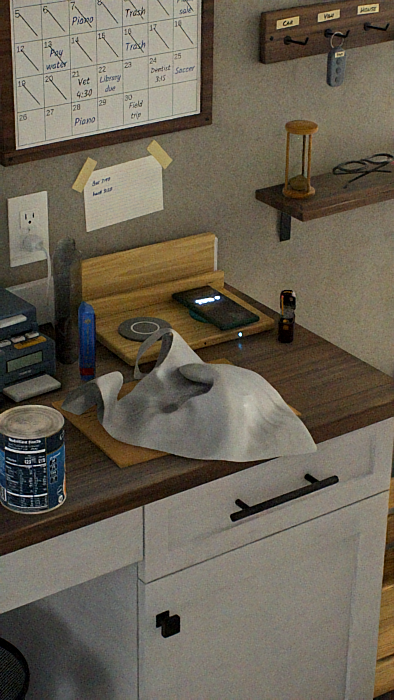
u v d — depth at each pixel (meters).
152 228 2.571
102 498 2.016
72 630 2.396
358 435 2.305
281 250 2.763
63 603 2.399
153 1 2.391
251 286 2.752
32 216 2.413
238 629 2.322
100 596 2.283
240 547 2.247
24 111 2.329
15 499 1.975
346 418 2.232
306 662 2.448
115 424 2.179
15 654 2.489
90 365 2.308
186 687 2.302
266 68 2.587
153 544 2.137
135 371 2.310
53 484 1.975
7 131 2.318
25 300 2.454
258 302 2.583
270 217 2.717
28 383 2.283
